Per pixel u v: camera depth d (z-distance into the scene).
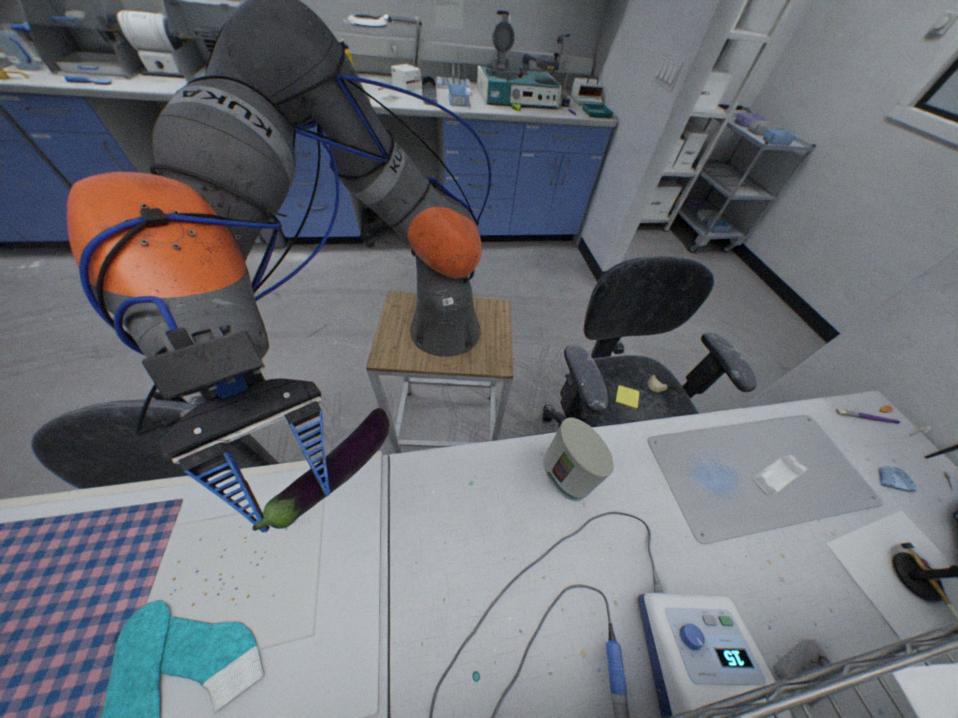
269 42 0.452
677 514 0.699
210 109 0.375
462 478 0.699
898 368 0.957
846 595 0.639
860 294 2.185
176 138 0.370
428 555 0.607
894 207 1.995
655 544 0.659
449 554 0.612
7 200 1.860
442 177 2.337
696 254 2.947
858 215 2.160
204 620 0.518
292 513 0.323
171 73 1.748
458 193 2.304
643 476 0.743
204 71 1.833
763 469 0.781
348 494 0.651
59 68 1.650
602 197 2.385
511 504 0.677
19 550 0.546
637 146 1.970
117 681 0.465
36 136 1.688
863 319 1.024
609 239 2.344
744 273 2.840
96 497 0.604
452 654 0.528
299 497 0.335
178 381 0.246
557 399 1.859
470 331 1.073
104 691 0.462
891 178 1.996
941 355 0.875
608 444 0.782
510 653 0.536
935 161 1.823
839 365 1.094
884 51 1.978
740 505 0.722
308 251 2.419
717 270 2.825
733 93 2.671
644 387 1.269
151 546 0.568
